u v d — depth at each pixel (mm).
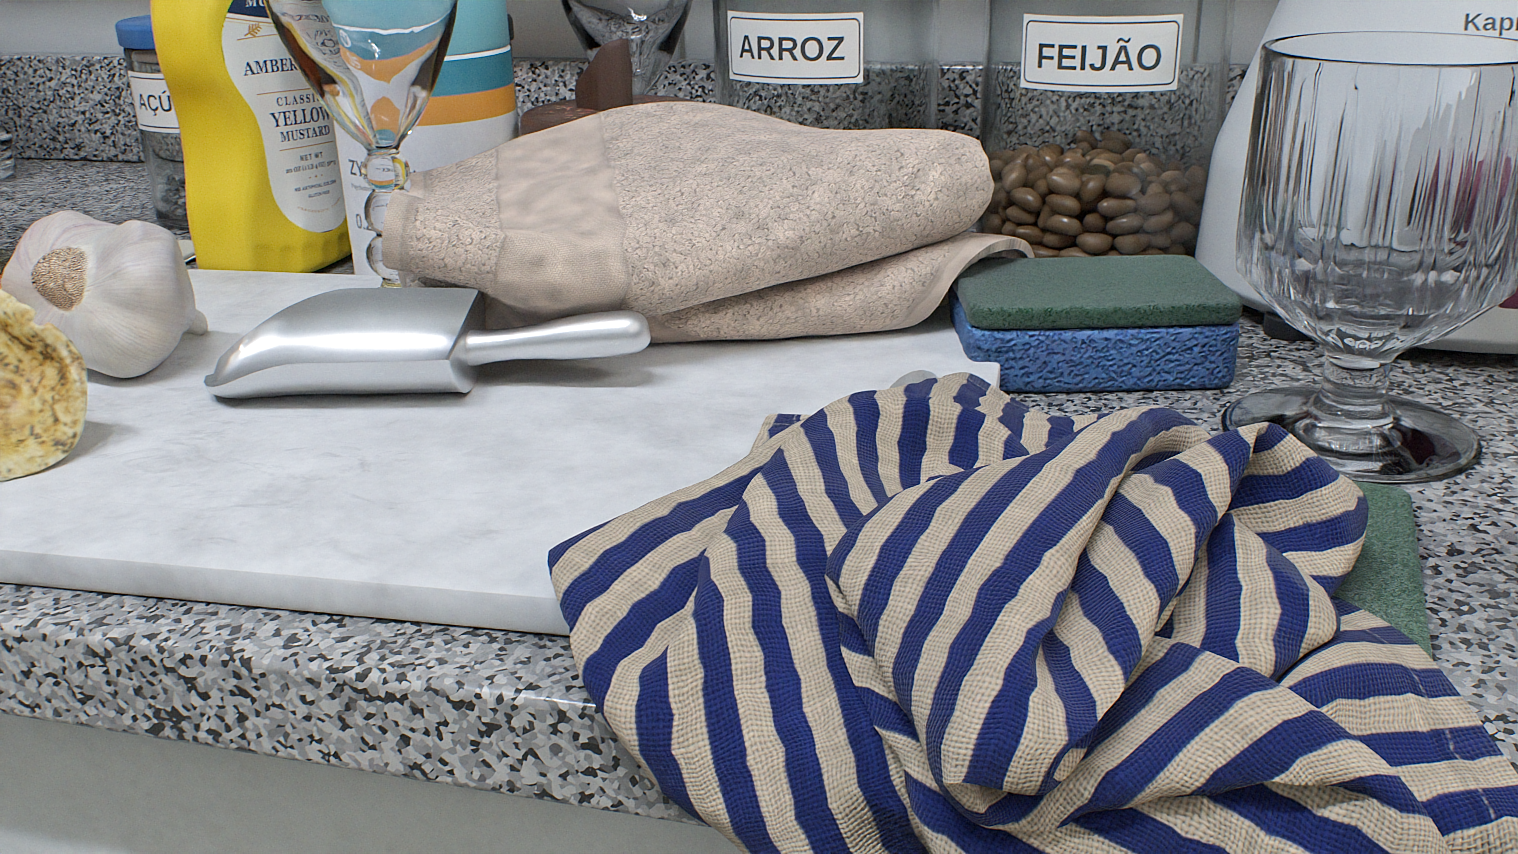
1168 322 462
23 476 402
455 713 314
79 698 346
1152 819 261
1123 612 272
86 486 394
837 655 301
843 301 484
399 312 478
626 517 330
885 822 285
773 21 597
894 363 473
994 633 263
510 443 415
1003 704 251
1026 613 264
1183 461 302
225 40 579
